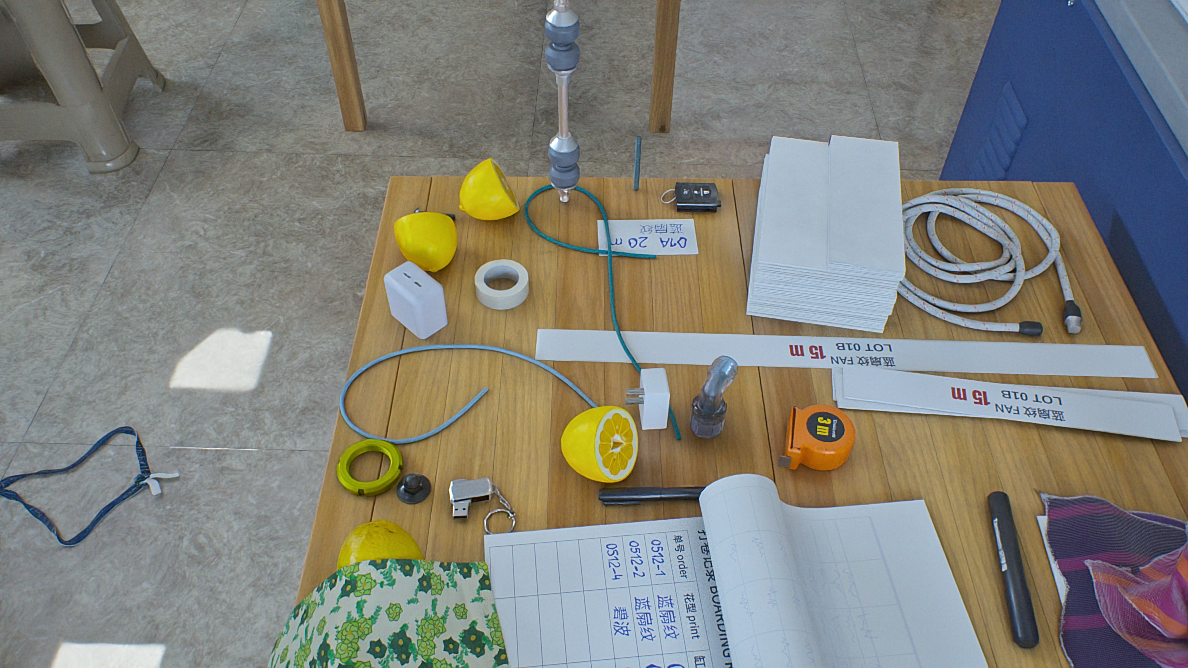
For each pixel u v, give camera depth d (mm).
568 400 906
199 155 2193
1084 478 855
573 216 1077
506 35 2538
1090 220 1081
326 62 2445
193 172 2153
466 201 1040
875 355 947
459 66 2441
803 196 989
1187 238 990
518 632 747
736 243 1050
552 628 749
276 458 1654
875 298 933
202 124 2269
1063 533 810
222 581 1503
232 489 1612
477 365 933
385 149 2216
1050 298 1001
